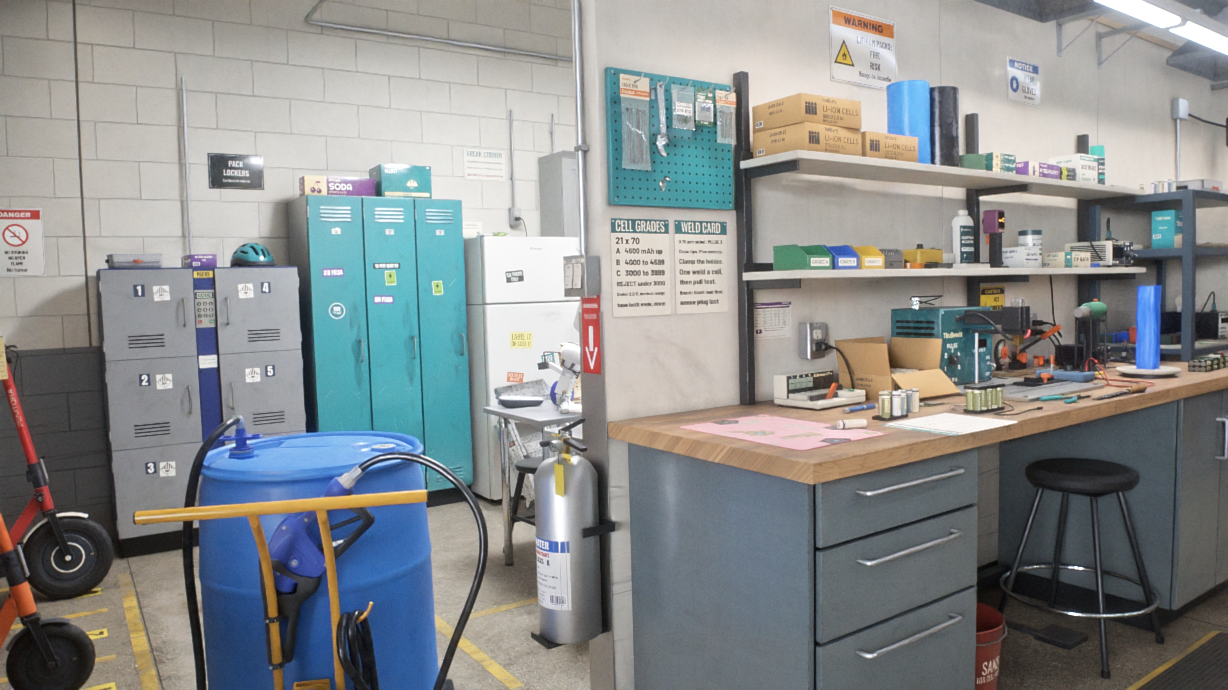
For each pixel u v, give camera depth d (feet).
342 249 15.057
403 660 6.029
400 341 15.738
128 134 14.346
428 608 6.377
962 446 6.460
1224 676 8.167
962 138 10.408
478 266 16.164
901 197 9.761
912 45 9.787
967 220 9.766
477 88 18.039
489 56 18.165
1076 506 10.077
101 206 14.162
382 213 15.434
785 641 5.990
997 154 9.611
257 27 15.468
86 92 13.949
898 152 8.338
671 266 7.884
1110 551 9.754
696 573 6.802
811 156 7.580
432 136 17.513
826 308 9.103
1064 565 10.006
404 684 6.035
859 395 8.124
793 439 6.352
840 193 9.163
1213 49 12.401
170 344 13.462
